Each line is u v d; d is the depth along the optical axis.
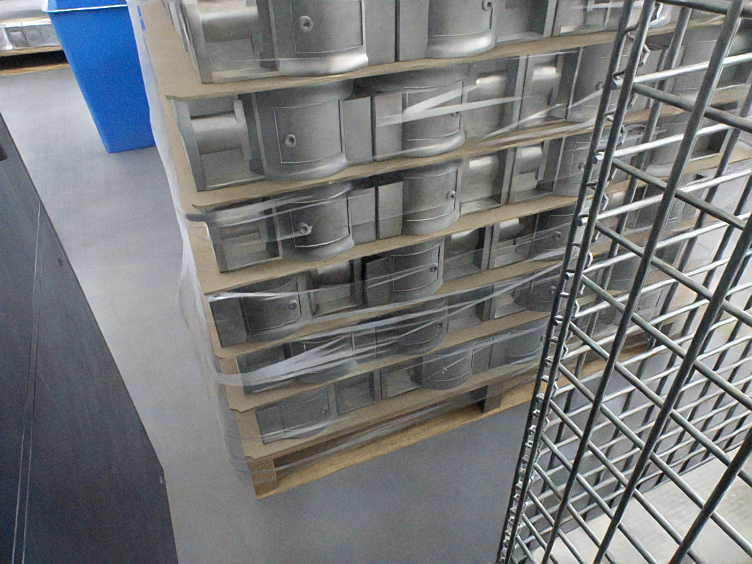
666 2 0.300
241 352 0.863
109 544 0.507
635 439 0.419
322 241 0.806
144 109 2.449
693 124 0.298
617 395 0.582
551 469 0.622
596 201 0.378
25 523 0.339
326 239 0.806
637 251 0.364
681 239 0.465
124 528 0.581
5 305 0.418
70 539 0.408
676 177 0.316
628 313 0.380
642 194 1.069
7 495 0.324
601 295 0.407
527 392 1.285
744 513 0.732
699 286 0.330
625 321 0.384
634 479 0.423
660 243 0.458
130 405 0.850
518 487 0.602
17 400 0.384
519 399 1.274
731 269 0.301
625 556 0.688
